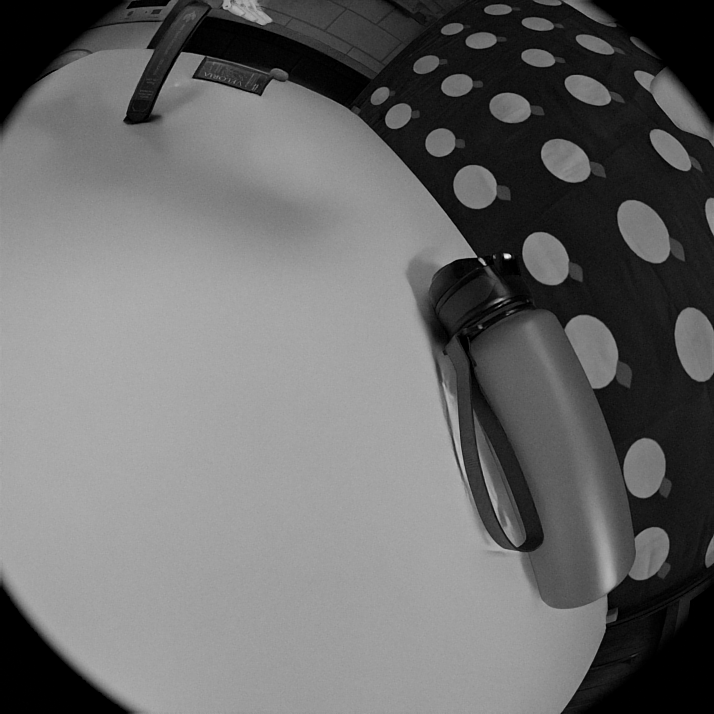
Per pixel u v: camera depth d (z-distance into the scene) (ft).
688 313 0.610
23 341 0.172
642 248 0.759
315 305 0.485
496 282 0.523
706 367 0.536
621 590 0.623
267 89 1.170
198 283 0.367
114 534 0.170
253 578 0.228
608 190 0.835
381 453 0.411
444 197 1.515
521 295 0.517
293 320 0.440
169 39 0.261
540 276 1.144
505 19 0.880
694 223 0.508
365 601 0.273
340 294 0.540
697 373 0.575
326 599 0.253
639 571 0.590
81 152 0.300
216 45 2.524
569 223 1.013
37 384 0.173
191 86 0.713
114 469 0.202
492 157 1.266
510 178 1.207
